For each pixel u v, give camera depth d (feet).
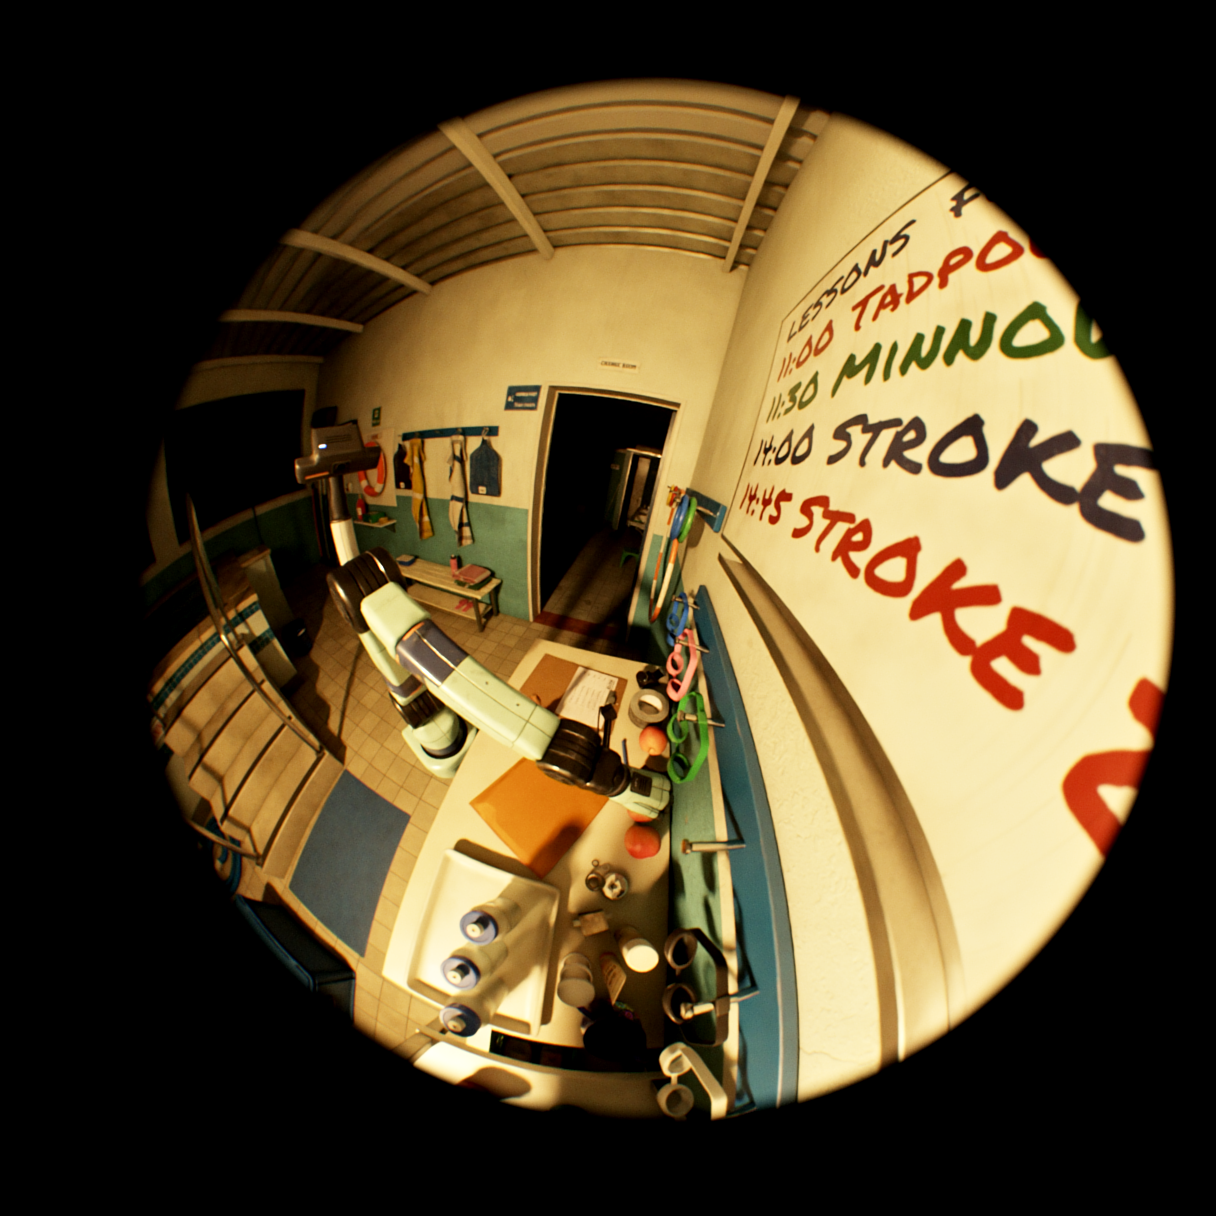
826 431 0.686
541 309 2.785
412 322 2.037
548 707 2.085
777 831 0.545
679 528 2.131
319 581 4.442
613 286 2.581
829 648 0.597
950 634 0.247
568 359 3.572
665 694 2.619
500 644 5.938
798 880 0.350
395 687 0.923
